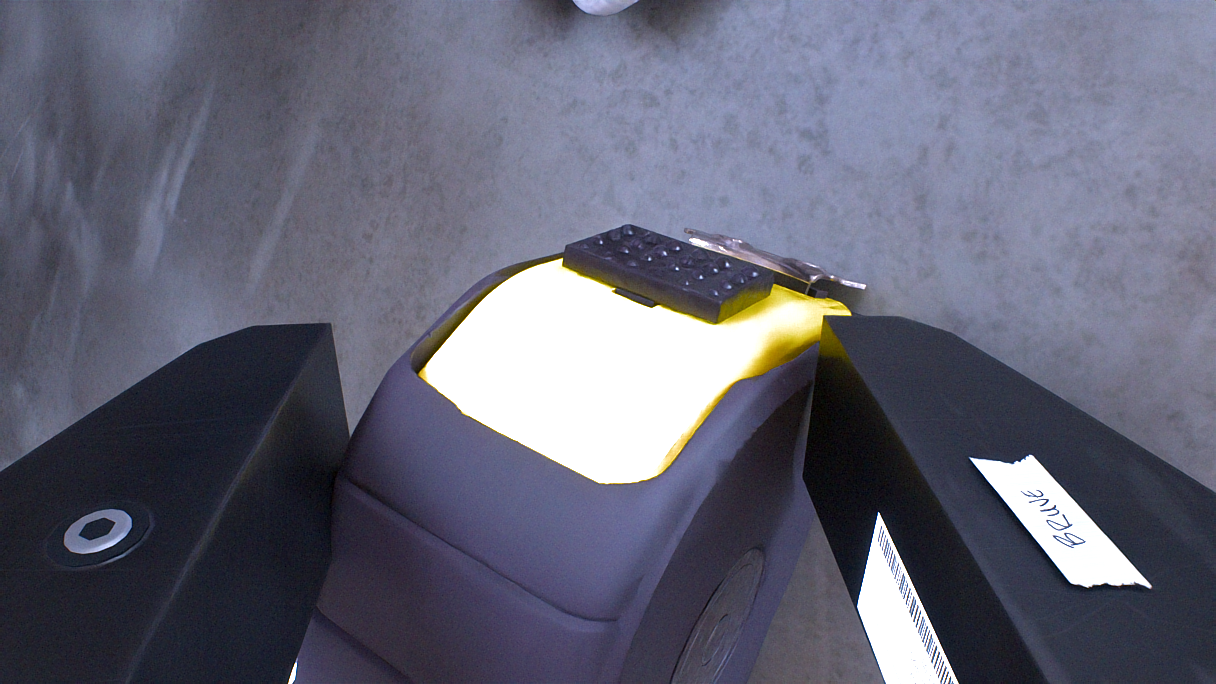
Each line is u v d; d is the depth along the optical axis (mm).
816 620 155
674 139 167
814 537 155
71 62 279
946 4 141
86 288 276
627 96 171
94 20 271
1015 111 136
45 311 291
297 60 220
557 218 180
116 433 79
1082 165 131
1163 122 125
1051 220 134
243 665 71
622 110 172
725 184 162
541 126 182
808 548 156
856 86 149
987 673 61
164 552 63
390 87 203
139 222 258
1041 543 65
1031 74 134
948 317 142
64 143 282
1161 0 124
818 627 155
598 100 175
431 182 197
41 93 291
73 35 279
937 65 142
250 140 230
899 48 145
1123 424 129
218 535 67
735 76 160
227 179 235
